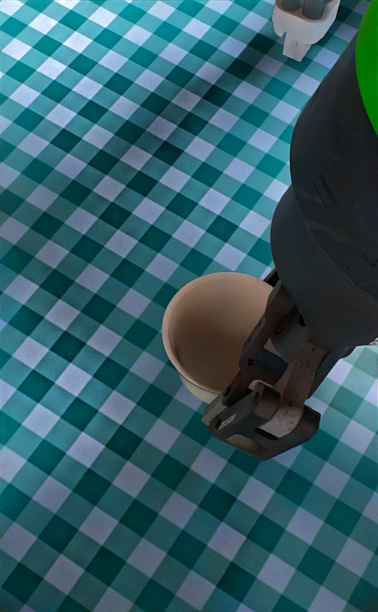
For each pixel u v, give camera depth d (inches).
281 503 17.51
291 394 13.43
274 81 22.63
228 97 22.30
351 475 17.86
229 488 17.59
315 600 16.68
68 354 18.75
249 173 21.23
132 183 20.90
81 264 19.80
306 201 11.19
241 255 20.14
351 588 16.82
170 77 22.50
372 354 19.15
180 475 17.66
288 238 12.75
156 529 17.13
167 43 23.04
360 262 10.83
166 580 16.69
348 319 12.64
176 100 22.16
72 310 19.25
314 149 10.92
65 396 18.31
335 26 23.66
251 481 17.68
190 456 17.85
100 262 19.85
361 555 17.12
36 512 17.15
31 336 18.90
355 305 12.30
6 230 20.10
